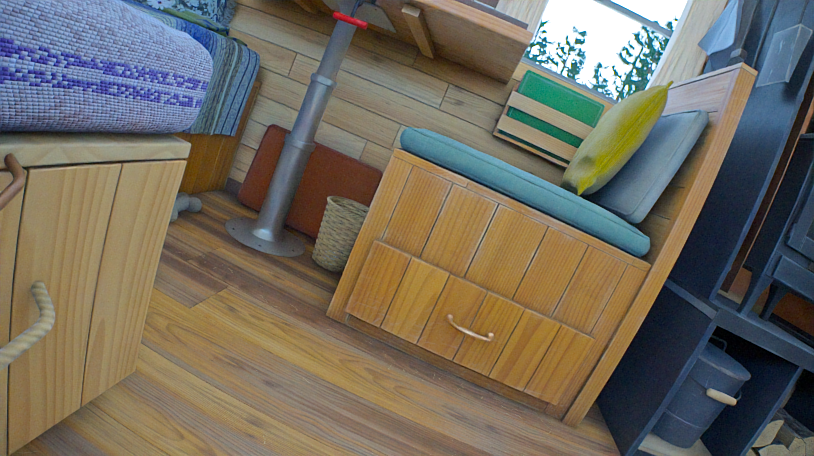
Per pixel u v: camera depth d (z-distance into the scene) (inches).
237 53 47.75
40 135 10.22
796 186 31.84
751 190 31.60
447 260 36.00
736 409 35.27
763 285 33.25
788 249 32.06
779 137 29.71
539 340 35.12
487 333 35.69
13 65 7.74
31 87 8.46
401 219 36.05
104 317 15.30
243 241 45.74
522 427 33.32
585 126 49.42
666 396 32.14
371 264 36.26
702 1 45.02
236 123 54.47
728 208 34.20
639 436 33.00
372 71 54.89
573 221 34.14
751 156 33.08
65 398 14.26
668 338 35.66
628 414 36.17
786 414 36.77
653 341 37.86
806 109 29.01
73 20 8.88
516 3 49.45
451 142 35.35
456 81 53.54
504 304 35.09
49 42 8.41
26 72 8.14
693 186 31.57
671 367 33.27
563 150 50.26
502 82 52.17
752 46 37.77
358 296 36.88
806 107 29.07
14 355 9.39
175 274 33.73
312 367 30.22
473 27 34.40
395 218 36.11
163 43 12.48
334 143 57.12
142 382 21.57
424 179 35.25
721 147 30.70
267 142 56.48
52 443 15.33
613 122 37.49
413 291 36.08
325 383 29.08
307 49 55.67
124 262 15.40
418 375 35.12
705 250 35.51
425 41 43.98
